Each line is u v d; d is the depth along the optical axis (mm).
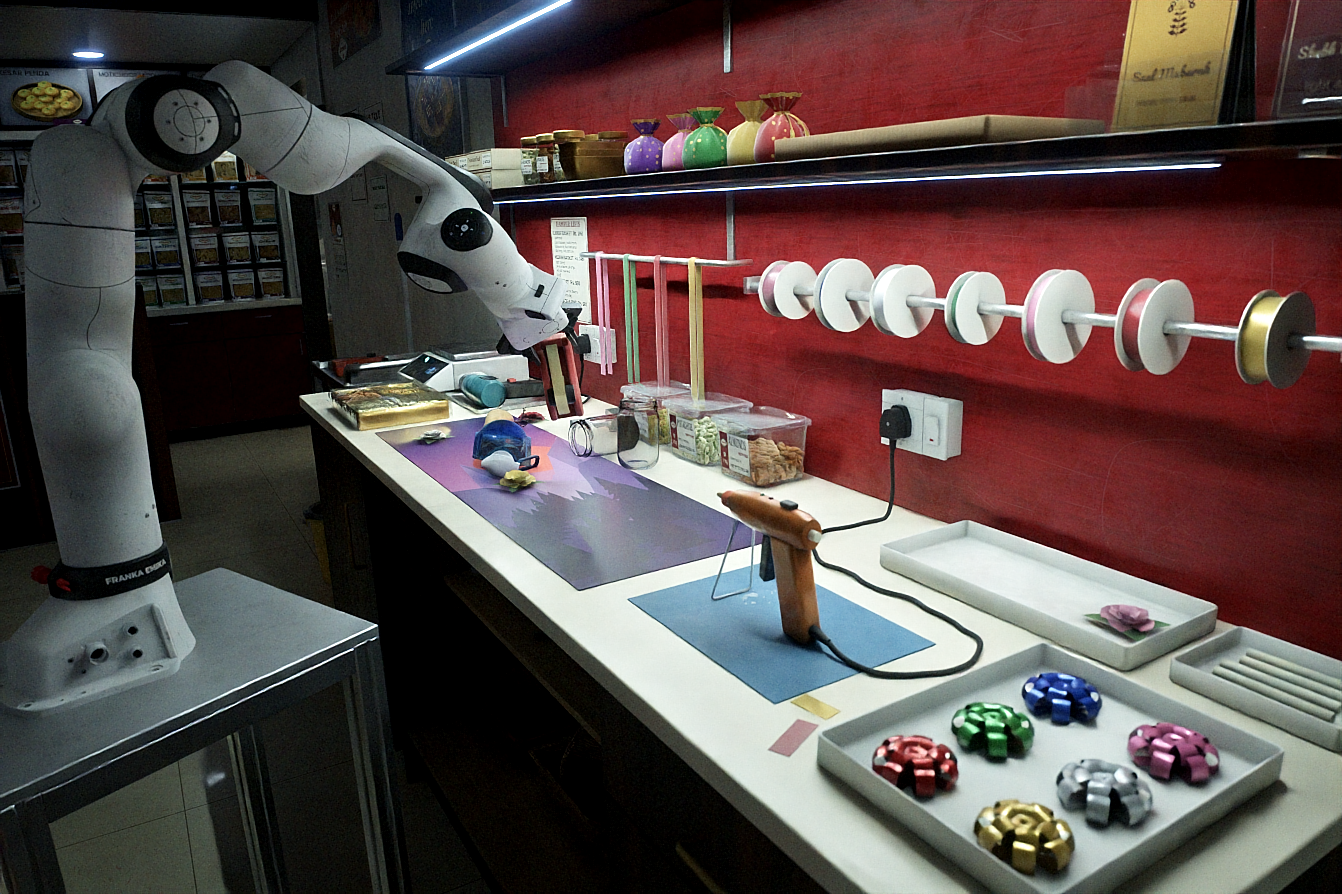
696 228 1816
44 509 3970
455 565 2189
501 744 2120
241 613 1257
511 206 2599
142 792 2227
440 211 1312
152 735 977
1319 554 921
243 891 1887
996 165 931
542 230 2455
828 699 892
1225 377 977
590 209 2196
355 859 1978
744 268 1700
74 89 5223
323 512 2582
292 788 2233
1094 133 1012
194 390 5755
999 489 1268
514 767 2030
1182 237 993
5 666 1118
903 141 1024
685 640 1021
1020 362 1205
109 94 1072
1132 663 919
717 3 1642
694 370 1779
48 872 902
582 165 1706
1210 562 1023
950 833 657
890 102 1327
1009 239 1189
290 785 2246
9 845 870
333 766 2321
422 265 1296
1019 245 1177
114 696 1041
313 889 1890
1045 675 865
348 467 2149
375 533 2077
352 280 4595
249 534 4065
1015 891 611
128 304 1048
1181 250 996
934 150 956
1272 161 902
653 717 890
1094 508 1143
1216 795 680
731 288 1746
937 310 1314
